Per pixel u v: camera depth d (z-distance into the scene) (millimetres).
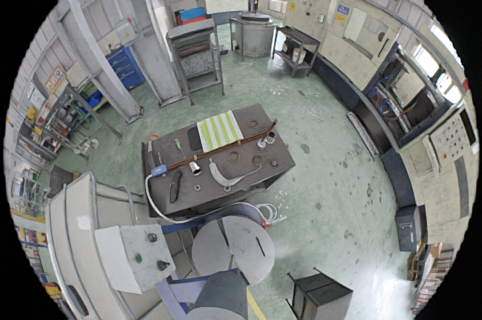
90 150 1550
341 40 1153
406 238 687
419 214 625
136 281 132
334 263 959
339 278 855
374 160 1453
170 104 1848
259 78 2062
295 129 1640
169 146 652
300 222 1198
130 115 1732
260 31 1822
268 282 943
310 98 1892
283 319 686
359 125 1703
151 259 217
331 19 1147
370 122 1565
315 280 725
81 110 1575
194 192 561
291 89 1962
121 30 557
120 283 118
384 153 1364
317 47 1560
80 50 426
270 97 1868
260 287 920
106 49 1194
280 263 1030
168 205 533
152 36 940
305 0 1159
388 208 1129
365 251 944
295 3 1377
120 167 1429
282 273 979
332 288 522
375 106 1233
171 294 239
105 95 1127
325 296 460
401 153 989
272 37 2051
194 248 567
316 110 1789
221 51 2355
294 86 1999
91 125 1817
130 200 463
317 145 1549
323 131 1637
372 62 909
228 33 3175
